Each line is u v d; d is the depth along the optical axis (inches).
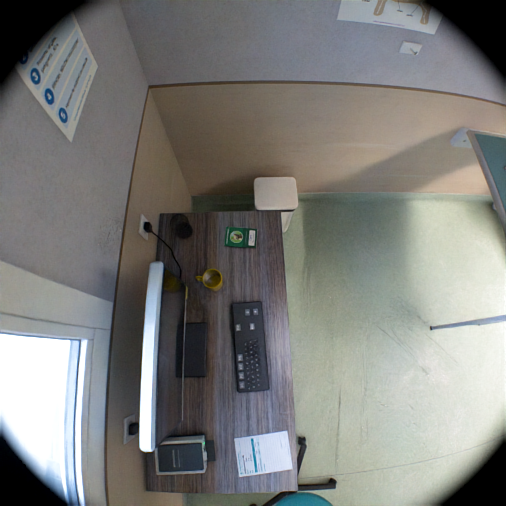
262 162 67.40
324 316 74.08
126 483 31.23
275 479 37.43
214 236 49.77
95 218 29.17
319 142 61.00
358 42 38.41
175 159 64.11
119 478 29.69
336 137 59.47
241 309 45.04
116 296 33.69
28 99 18.01
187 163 66.67
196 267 47.83
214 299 46.06
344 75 44.38
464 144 57.83
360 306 75.06
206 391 41.44
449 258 79.98
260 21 35.51
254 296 46.31
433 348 71.40
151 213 47.33
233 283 46.99
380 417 65.82
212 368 42.56
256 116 53.32
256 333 43.84
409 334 72.65
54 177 22.12
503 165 49.81
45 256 21.05
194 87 46.13
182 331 38.06
